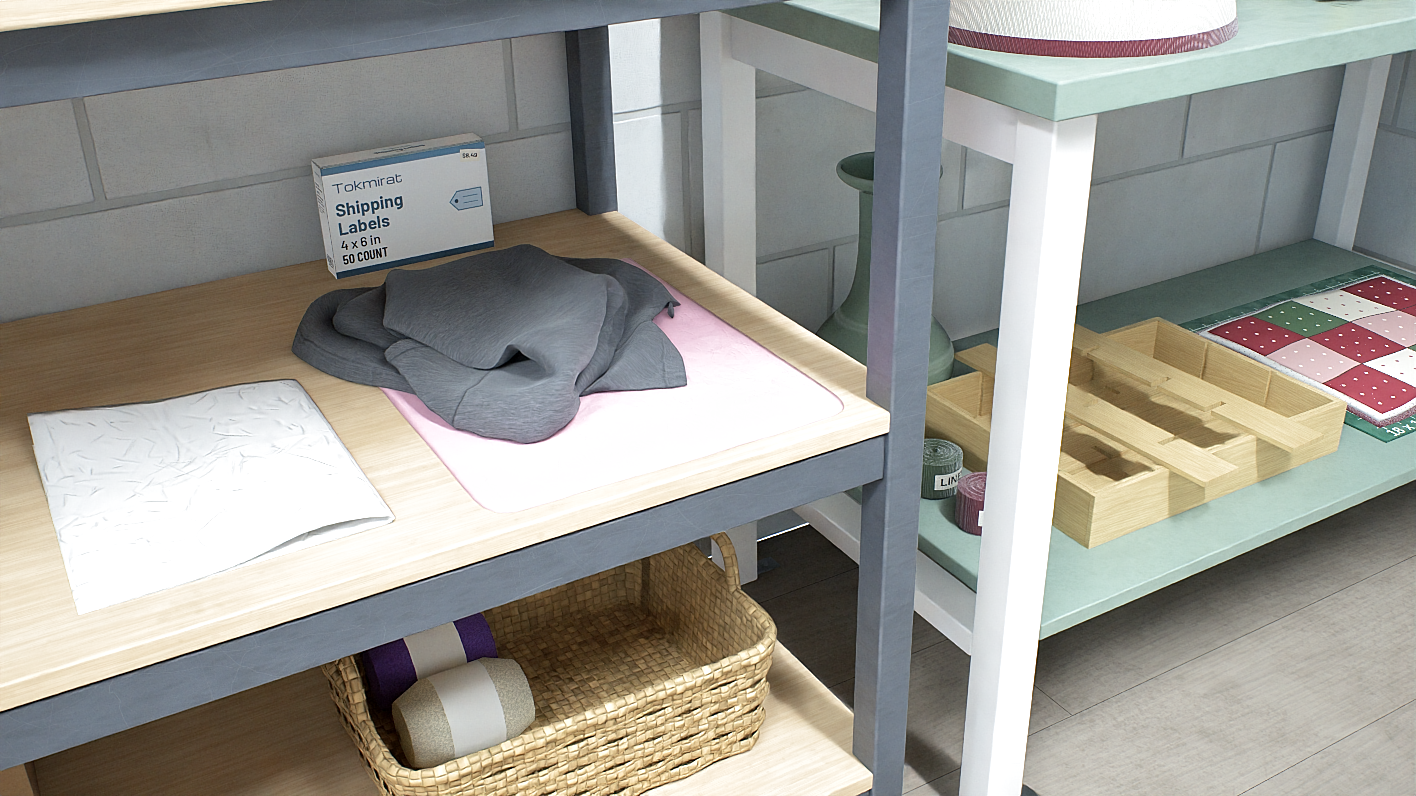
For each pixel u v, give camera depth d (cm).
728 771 119.9
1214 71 103.2
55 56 65.1
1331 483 146.4
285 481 92.8
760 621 119.4
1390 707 149.7
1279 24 111.1
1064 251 106.6
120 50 66.5
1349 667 156.0
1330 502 142.9
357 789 118.7
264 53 70.0
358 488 92.6
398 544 87.8
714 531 98.9
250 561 86.1
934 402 152.6
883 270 99.0
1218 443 152.4
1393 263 214.5
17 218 120.4
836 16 117.0
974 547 136.6
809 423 101.5
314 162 125.6
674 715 114.1
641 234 138.4
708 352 112.5
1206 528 138.9
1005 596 120.8
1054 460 116.1
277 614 82.9
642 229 139.7
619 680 130.5
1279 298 190.6
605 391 106.5
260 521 89.1
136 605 82.3
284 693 130.5
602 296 110.3
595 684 130.0
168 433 100.5
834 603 168.9
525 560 91.2
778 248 164.4
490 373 104.9
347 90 130.5
